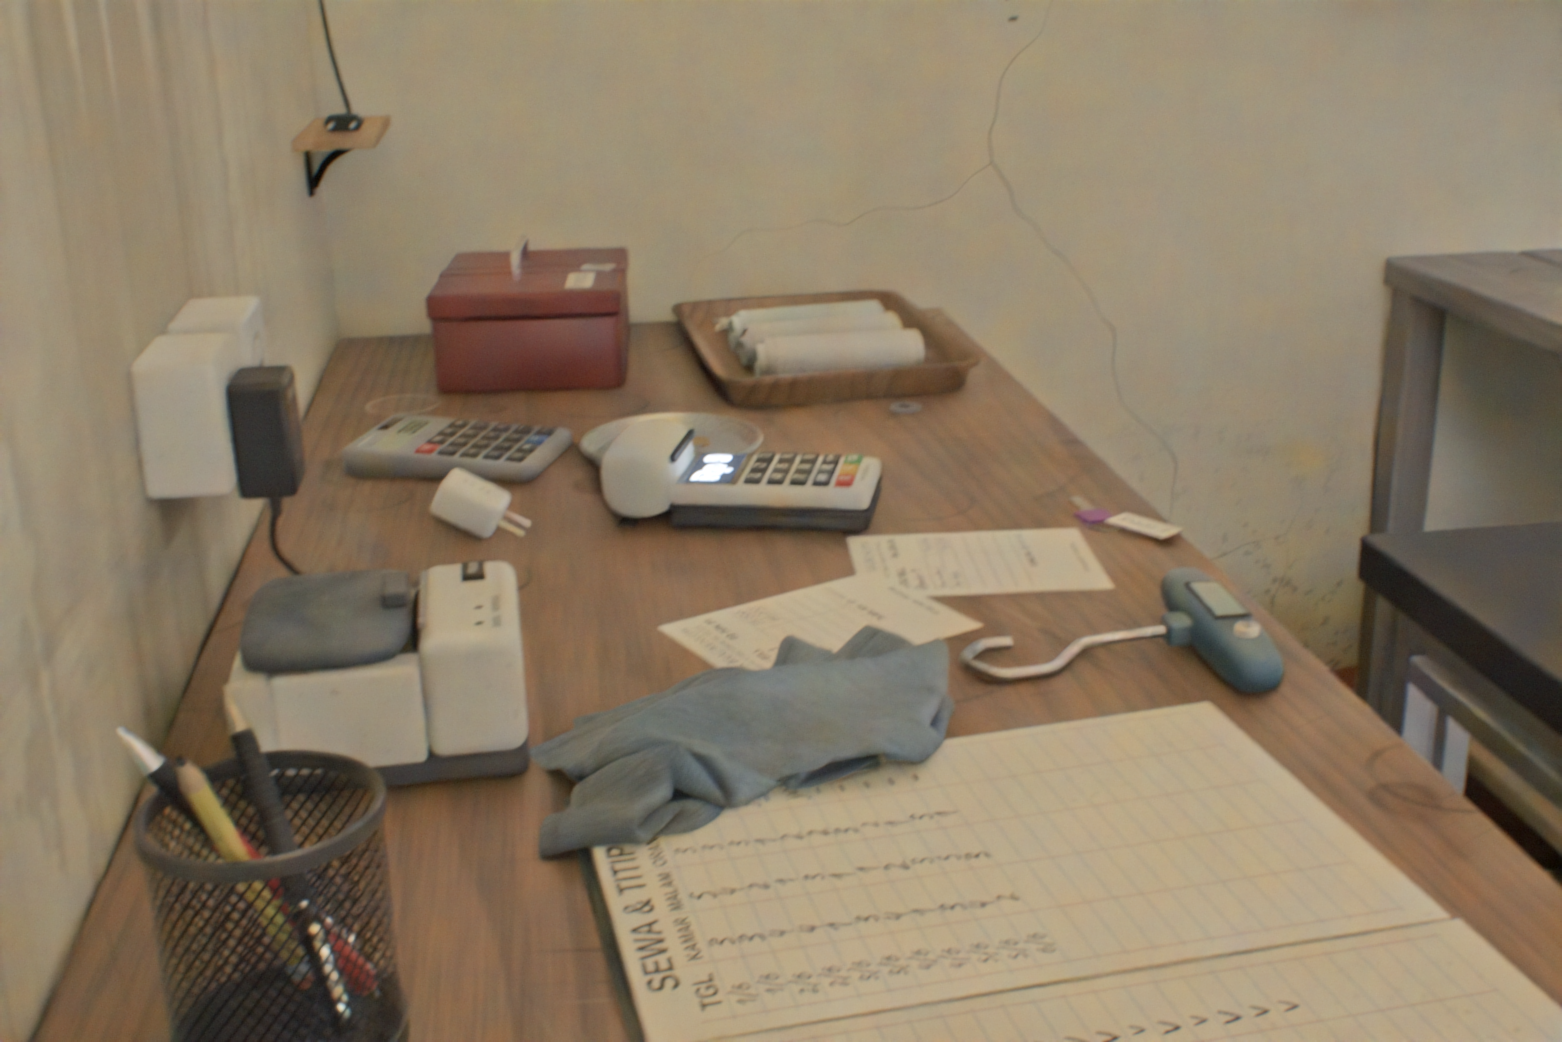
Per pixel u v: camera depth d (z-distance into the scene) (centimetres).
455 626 79.7
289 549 111.8
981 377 149.2
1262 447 191.9
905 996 62.4
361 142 148.7
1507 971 63.1
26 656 67.1
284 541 113.2
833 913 67.8
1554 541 108.8
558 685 91.2
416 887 72.4
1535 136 184.8
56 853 69.2
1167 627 92.4
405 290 173.1
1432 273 177.0
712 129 172.3
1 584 64.7
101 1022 63.9
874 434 133.7
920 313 160.5
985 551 108.6
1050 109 176.5
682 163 172.9
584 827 73.5
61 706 71.2
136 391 86.1
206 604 101.0
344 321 173.2
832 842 73.2
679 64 169.8
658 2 167.7
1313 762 81.3
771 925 67.1
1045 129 177.1
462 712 79.5
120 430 83.8
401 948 68.1
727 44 169.9
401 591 81.1
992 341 183.5
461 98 167.9
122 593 82.1
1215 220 182.8
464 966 66.9
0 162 67.9
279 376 89.6
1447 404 193.5
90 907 73.4
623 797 74.9
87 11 82.8
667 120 171.4
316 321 156.6
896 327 152.8
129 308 87.2
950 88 174.4
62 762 70.8
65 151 77.4
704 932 66.7
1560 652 92.9
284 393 88.7
